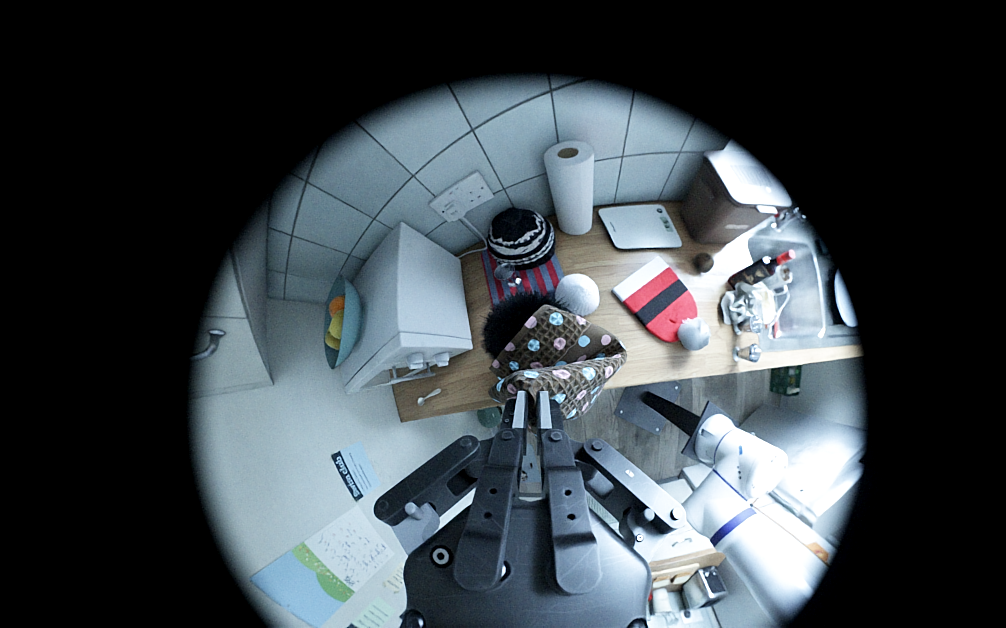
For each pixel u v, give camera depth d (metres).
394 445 0.648
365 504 0.430
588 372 0.139
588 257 0.335
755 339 0.214
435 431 0.926
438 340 0.348
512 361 0.191
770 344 0.190
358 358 0.314
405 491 0.053
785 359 0.172
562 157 0.112
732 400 0.864
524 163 0.138
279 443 0.188
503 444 0.076
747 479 0.193
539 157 0.125
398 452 0.662
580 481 0.055
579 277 0.307
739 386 0.808
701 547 0.467
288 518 0.158
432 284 0.314
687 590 0.418
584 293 0.314
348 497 0.372
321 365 0.335
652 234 0.238
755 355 0.200
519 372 0.131
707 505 0.273
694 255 0.223
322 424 0.336
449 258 0.364
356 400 0.485
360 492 0.427
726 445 0.296
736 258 0.166
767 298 0.195
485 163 0.127
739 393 0.820
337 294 0.228
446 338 0.374
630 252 0.293
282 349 0.196
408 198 0.153
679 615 0.365
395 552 0.461
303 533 0.181
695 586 0.380
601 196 0.223
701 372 0.319
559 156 0.109
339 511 0.320
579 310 0.368
